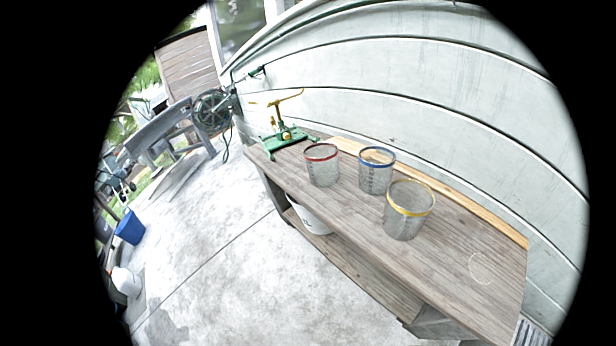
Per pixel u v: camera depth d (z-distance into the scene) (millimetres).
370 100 355
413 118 311
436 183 324
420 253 236
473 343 316
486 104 178
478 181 277
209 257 696
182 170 1497
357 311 536
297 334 483
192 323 452
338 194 332
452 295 185
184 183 1254
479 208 270
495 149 212
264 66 528
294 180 374
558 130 86
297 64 415
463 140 256
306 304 561
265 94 677
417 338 442
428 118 285
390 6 147
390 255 239
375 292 484
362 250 256
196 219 889
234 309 531
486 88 159
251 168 1230
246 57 520
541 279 203
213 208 947
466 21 94
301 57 383
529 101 109
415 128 323
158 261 652
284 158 449
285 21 290
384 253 242
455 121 246
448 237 249
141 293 469
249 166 1257
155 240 769
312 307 553
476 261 211
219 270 650
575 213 98
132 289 411
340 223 284
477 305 165
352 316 525
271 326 498
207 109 866
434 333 305
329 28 257
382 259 236
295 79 473
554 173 124
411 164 394
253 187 1053
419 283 205
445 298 184
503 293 164
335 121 490
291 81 493
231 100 957
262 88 659
